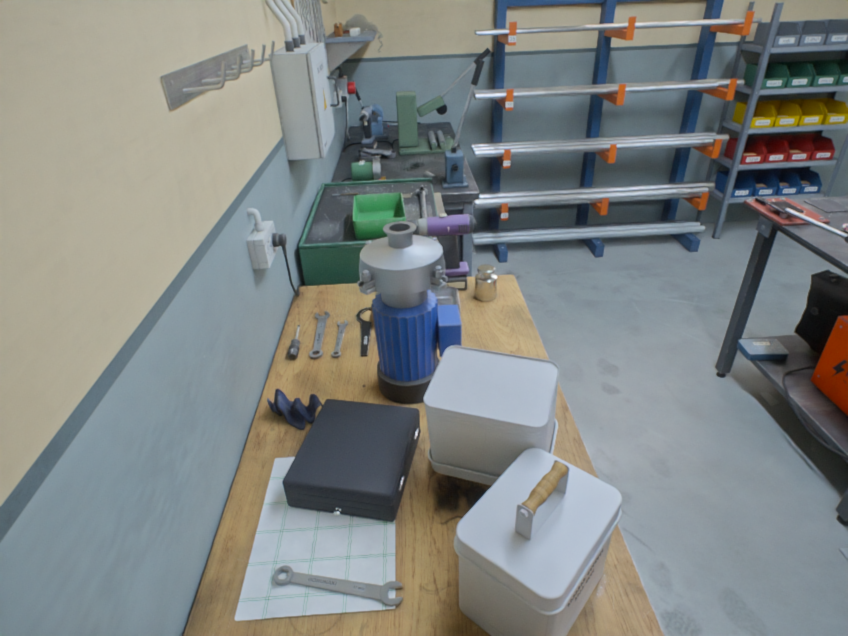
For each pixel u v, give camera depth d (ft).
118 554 2.084
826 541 5.913
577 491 2.455
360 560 2.818
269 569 2.792
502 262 12.112
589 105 11.952
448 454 2.980
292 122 5.290
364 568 2.779
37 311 1.716
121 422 2.159
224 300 3.423
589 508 2.374
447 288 5.112
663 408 7.832
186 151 2.966
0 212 1.584
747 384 8.225
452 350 3.109
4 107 1.624
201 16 3.314
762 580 5.559
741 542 5.939
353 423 3.375
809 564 5.691
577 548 2.208
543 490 2.238
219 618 2.588
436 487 3.216
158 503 2.421
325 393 4.010
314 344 4.538
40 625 1.646
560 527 2.296
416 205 6.486
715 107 12.155
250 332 3.928
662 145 11.272
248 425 3.759
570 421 3.663
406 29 10.996
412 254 3.365
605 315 10.062
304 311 5.052
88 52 2.082
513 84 11.665
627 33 9.861
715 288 10.786
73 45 1.988
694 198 11.973
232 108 3.818
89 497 1.924
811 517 6.180
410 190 6.976
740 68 11.740
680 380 8.363
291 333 4.733
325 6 9.220
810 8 11.188
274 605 2.626
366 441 3.237
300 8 6.545
